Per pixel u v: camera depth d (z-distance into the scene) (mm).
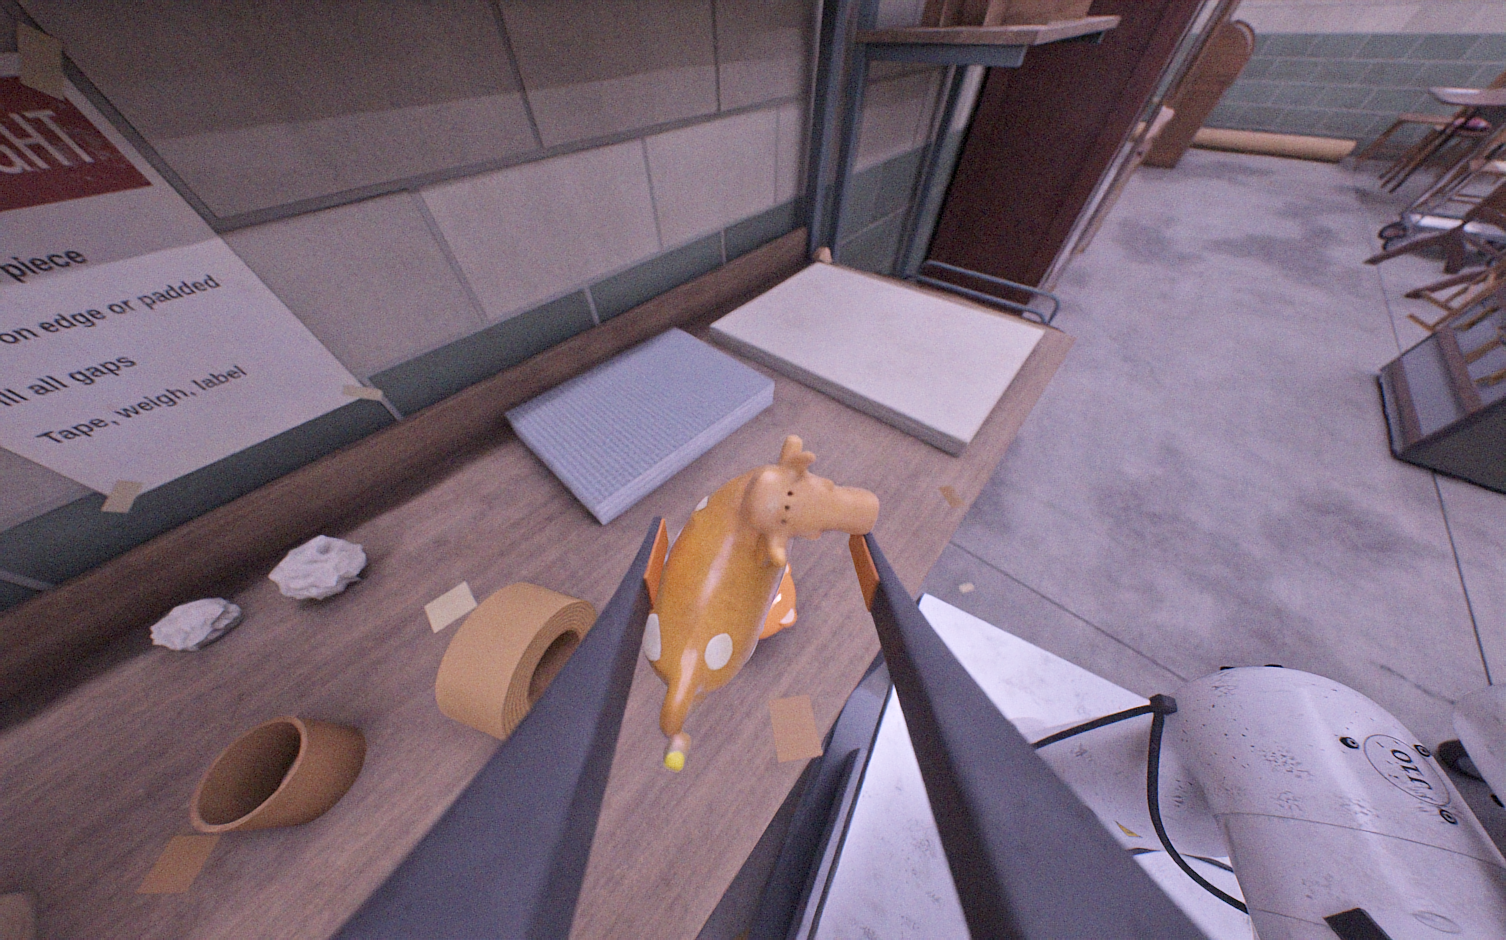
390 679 463
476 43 504
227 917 342
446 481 658
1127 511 1601
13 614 431
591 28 581
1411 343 2301
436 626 501
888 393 724
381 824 379
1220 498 1631
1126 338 2404
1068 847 71
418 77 483
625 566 550
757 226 1042
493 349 708
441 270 595
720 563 143
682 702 126
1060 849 71
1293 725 222
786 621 423
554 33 554
